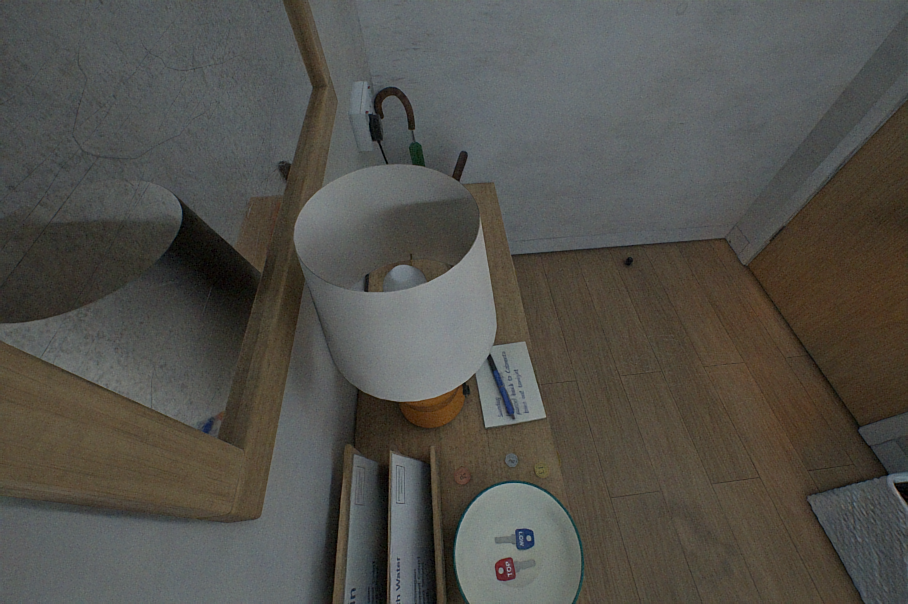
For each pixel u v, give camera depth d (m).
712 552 1.181
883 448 1.333
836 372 1.483
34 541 0.146
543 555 0.496
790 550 1.187
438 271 0.783
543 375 1.517
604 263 1.872
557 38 1.109
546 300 1.734
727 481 1.301
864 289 1.356
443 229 0.408
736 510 1.250
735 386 1.505
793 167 1.583
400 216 0.398
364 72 1.019
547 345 1.597
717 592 1.123
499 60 1.140
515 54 1.131
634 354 1.580
